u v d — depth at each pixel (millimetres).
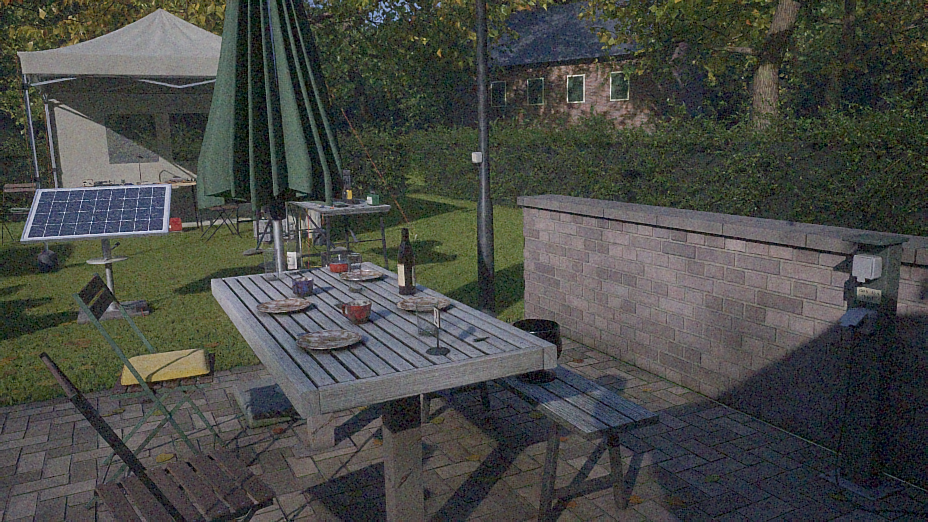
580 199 4675
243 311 2501
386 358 1934
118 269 7461
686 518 2480
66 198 5489
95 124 10201
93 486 2822
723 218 3517
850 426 2661
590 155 10257
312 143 3257
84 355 4519
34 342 4836
